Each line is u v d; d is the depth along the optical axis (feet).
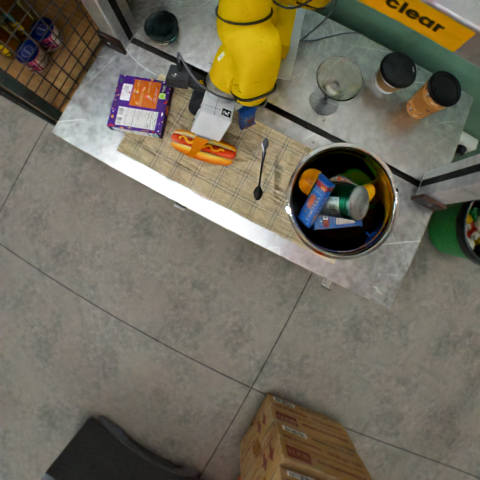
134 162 3.066
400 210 3.041
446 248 5.099
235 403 5.106
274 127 3.133
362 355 5.246
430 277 5.445
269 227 3.000
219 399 5.112
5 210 5.487
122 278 5.371
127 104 3.010
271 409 4.552
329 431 4.523
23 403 5.006
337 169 2.999
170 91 3.052
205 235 5.497
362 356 5.244
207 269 5.419
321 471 3.380
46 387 5.064
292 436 3.945
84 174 5.604
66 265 5.380
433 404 5.117
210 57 3.191
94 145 3.082
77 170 5.611
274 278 5.415
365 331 5.306
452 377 5.189
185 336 5.256
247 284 5.395
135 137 3.094
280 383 5.166
